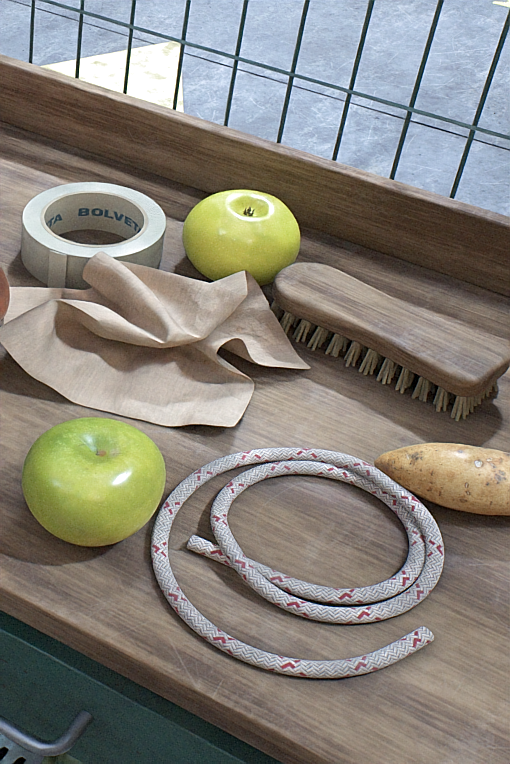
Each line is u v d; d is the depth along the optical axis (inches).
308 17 124.81
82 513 36.80
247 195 47.00
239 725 35.21
